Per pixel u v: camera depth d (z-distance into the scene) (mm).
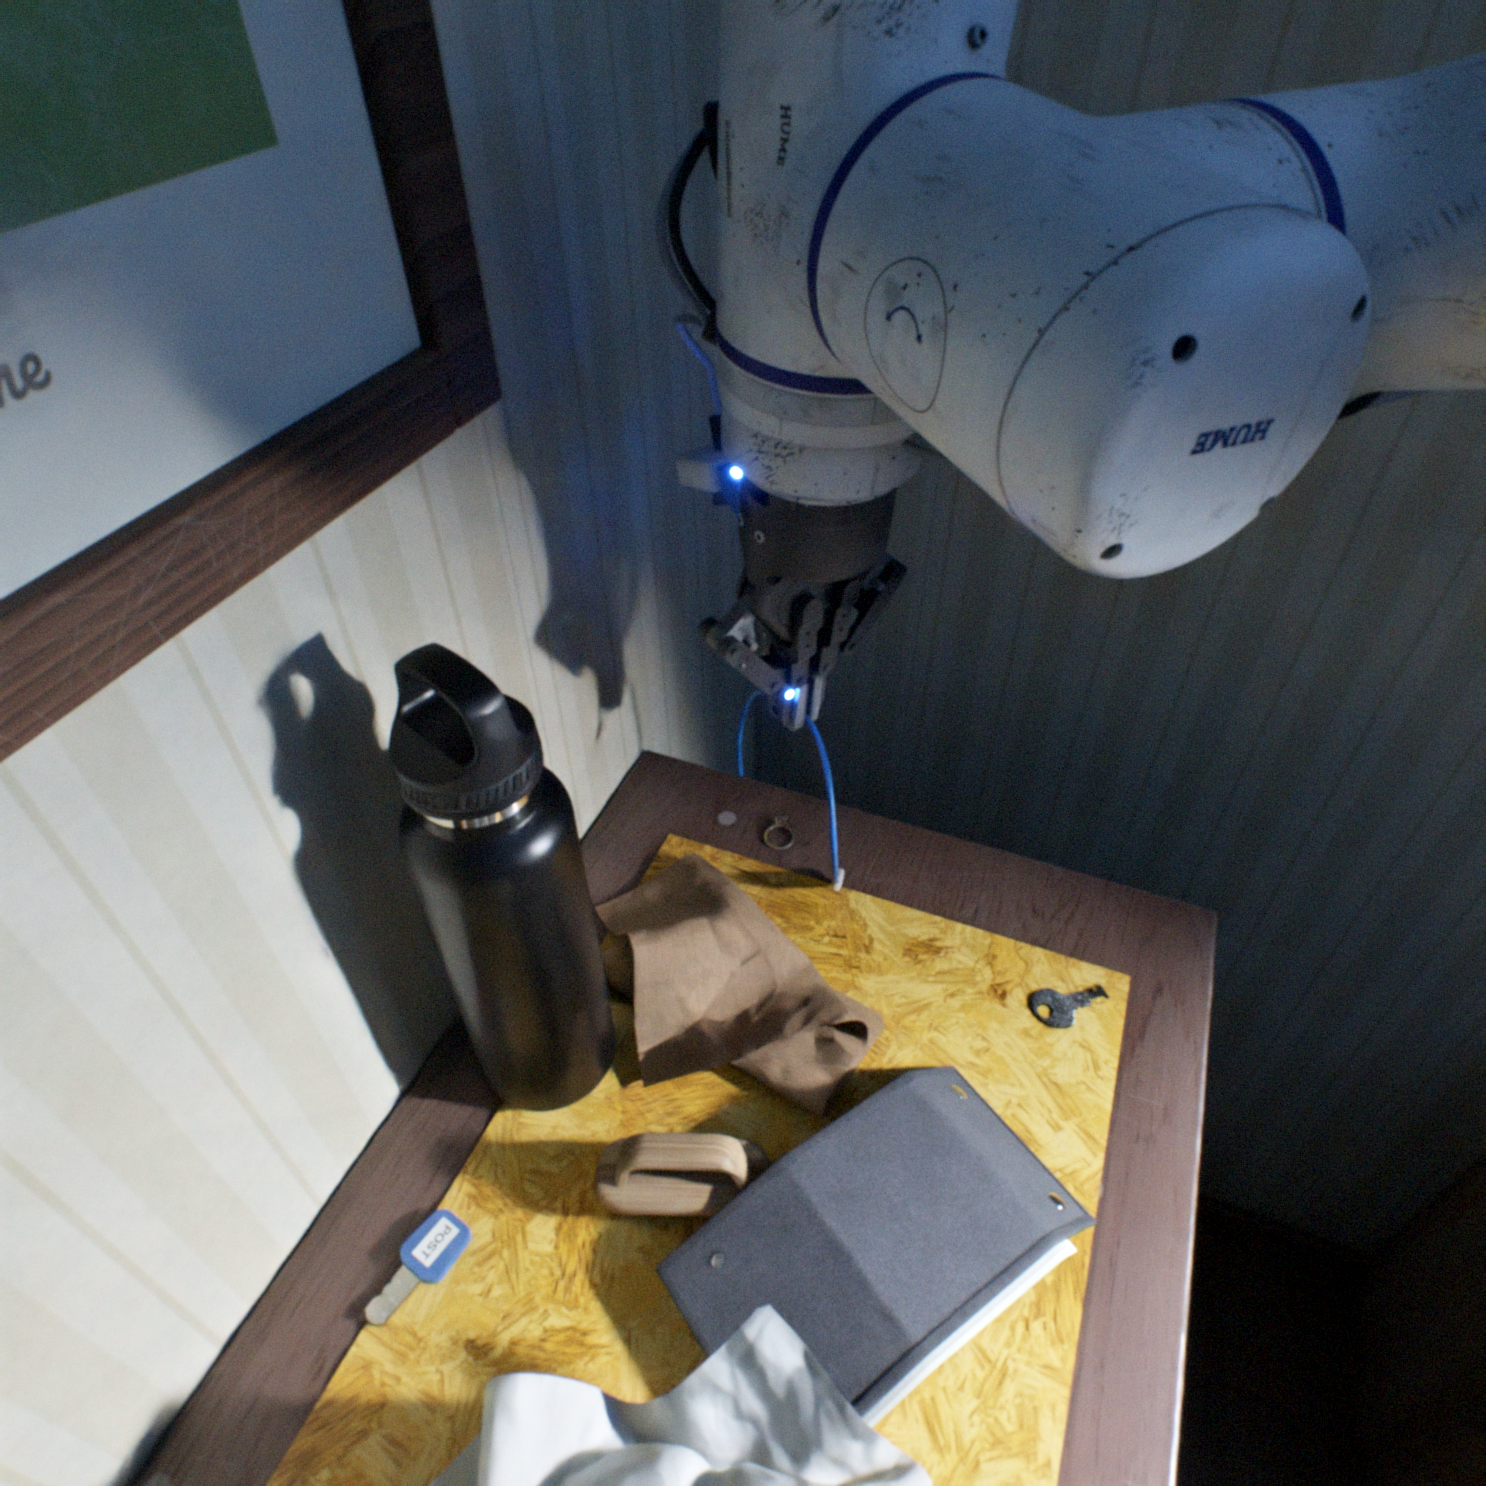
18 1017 309
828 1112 518
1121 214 239
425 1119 522
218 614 342
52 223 249
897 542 794
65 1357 362
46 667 266
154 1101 371
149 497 293
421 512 429
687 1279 444
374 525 403
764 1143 509
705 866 625
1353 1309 1169
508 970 429
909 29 301
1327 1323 1161
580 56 452
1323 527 660
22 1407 349
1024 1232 442
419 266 362
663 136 538
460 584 469
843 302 313
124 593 282
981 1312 419
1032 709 847
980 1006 567
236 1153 422
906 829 670
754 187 346
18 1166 323
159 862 345
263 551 325
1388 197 283
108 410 274
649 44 502
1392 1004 903
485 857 388
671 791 698
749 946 572
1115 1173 498
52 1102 329
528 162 436
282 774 390
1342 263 232
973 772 919
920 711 897
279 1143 448
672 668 747
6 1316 333
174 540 293
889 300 290
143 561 285
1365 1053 955
